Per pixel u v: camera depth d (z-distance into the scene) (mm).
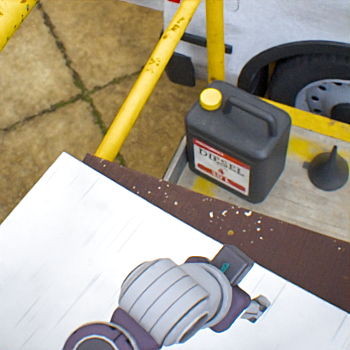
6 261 922
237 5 2063
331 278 868
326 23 1943
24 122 2843
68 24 3165
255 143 1629
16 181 2667
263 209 1809
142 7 3181
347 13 1872
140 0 2503
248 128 1658
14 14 804
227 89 1738
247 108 1617
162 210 950
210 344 818
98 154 1274
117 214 952
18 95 2936
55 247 929
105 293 879
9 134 2813
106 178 991
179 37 1450
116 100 2863
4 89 2966
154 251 911
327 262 884
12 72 3021
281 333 815
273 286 858
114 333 334
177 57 2412
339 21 1911
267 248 909
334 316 819
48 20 3196
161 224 935
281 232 922
